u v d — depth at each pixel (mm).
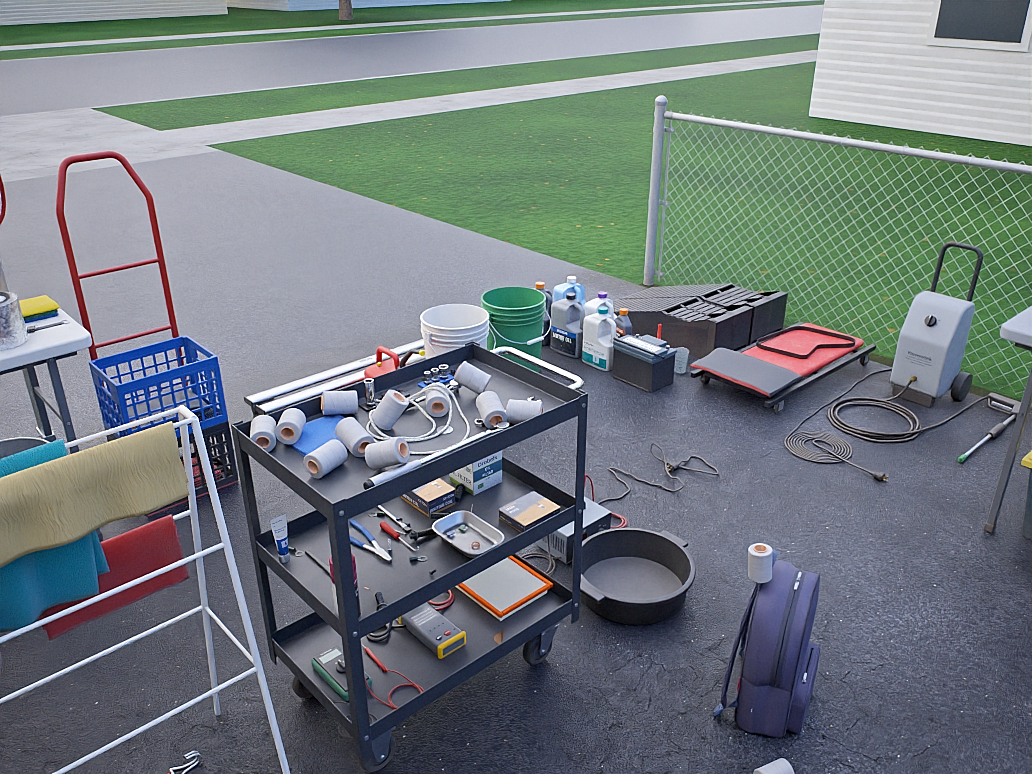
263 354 4421
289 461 1946
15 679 2429
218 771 2152
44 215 6853
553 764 2168
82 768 2160
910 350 3837
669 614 2629
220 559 2914
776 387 3747
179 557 1897
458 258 5812
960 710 2314
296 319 4846
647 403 3917
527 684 2407
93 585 1724
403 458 1870
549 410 2062
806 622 2094
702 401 3932
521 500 2305
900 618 2638
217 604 2711
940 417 3786
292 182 7808
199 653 2519
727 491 3271
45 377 4190
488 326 3919
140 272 5588
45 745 2224
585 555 2818
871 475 3366
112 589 1661
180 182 7836
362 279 5443
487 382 2198
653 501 3213
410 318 4851
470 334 3780
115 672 2453
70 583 1692
